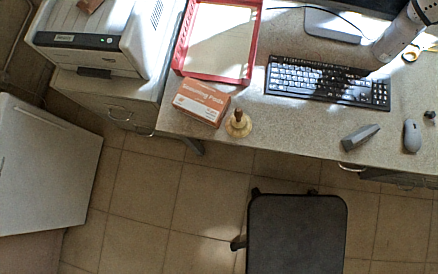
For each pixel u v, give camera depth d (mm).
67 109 1707
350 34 881
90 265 1444
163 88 957
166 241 1464
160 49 955
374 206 1437
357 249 1383
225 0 953
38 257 1183
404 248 1357
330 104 836
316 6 917
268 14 932
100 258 1453
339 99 828
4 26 1278
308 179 1505
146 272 1423
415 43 862
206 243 1450
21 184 936
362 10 775
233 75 874
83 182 1416
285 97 850
